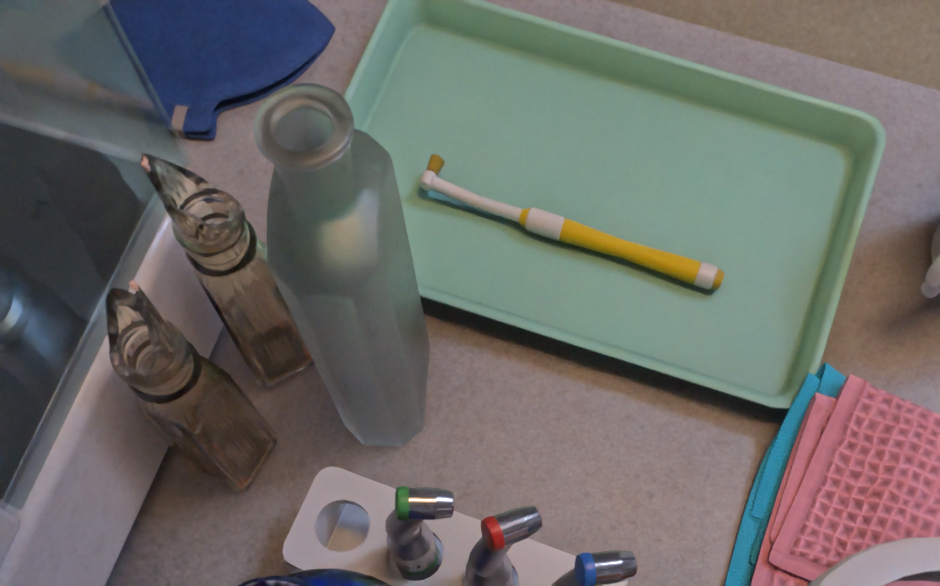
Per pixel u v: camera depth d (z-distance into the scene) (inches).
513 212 18.12
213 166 18.87
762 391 17.64
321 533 16.07
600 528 17.03
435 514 12.59
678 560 16.89
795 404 16.77
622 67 19.08
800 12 63.51
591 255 18.33
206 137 18.92
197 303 16.07
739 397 16.96
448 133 19.01
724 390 16.95
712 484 17.25
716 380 16.99
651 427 17.52
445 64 19.42
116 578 16.76
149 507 17.09
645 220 18.53
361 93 18.67
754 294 18.14
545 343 17.94
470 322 18.04
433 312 18.09
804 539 16.33
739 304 18.08
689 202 18.64
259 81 18.98
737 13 63.46
